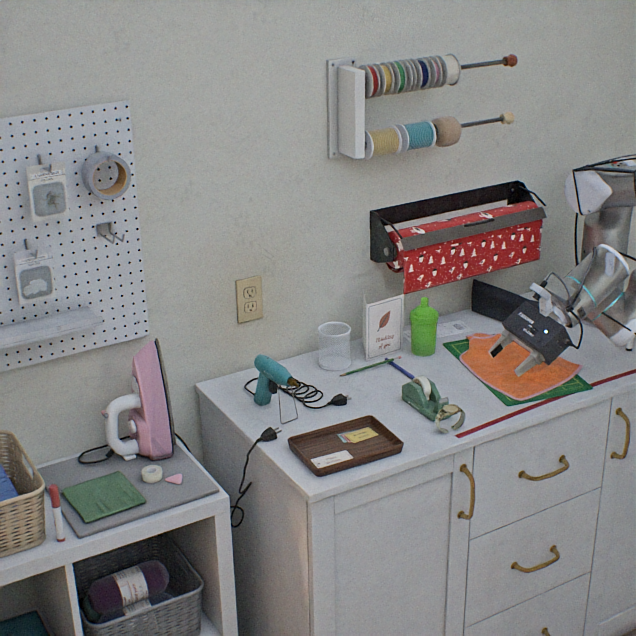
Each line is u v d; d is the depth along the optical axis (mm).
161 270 2502
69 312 2382
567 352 2770
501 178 2947
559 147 3018
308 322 2779
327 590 2337
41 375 2436
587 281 2405
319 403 2541
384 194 2759
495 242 2836
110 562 2636
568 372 2650
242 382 2641
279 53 2459
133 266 2435
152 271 2490
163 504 2320
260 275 2646
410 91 2579
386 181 2747
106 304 2434
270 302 2694
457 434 2404
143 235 2445
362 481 2256
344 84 2523
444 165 2827
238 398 2567
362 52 2572
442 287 2977
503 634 2731
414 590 2500
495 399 2549
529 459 2533
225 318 2642
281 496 2345
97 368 2506
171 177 2430
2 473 2284
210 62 2378
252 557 2589
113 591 2463
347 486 2239
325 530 2268
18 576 2158
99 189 2326
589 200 2749
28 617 2528
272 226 2617
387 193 2762
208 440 2671
